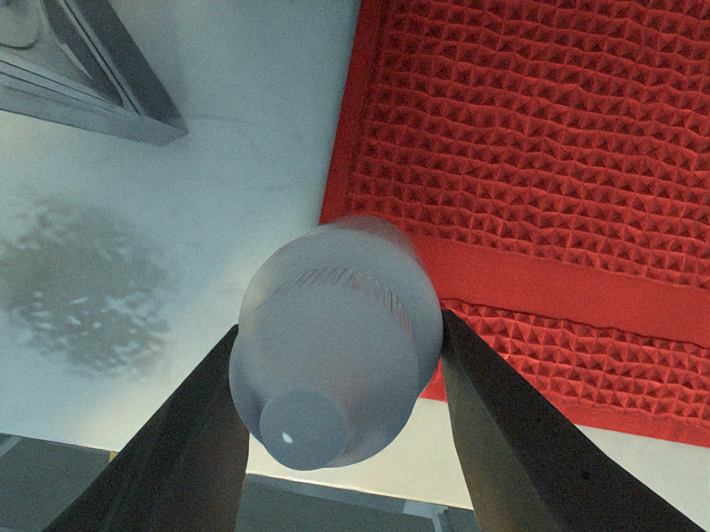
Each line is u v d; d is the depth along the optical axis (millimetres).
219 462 81
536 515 63
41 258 279
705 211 281
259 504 1281
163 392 292
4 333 285
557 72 268
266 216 279
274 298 70
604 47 267
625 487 62
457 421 90
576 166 276
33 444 1244
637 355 292
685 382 295
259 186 276
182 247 280
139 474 68
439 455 302
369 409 63
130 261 280
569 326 289
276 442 56
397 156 272
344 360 62
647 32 267
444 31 264
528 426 71
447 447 301
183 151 272
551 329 289
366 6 261
